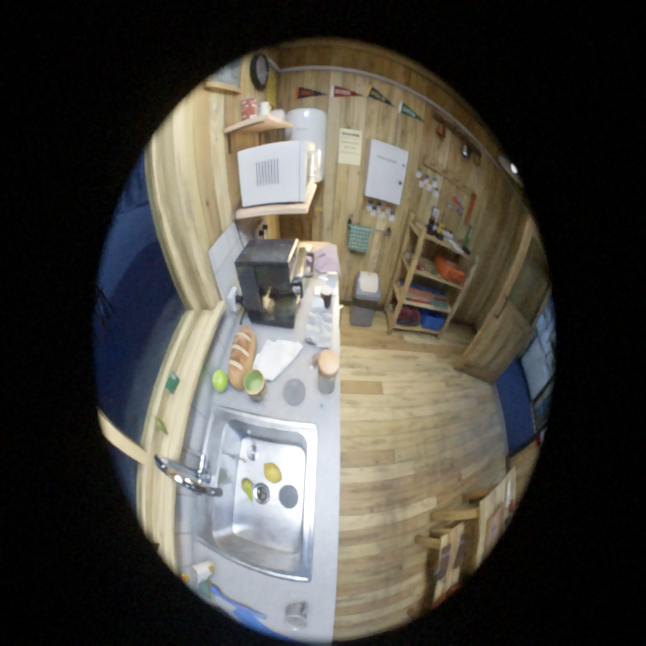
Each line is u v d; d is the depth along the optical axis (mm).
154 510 187
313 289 1046
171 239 380
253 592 241
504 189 690
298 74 563
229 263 745
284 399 682
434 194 1213
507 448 1126
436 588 325
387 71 446
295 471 677
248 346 714
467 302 2052
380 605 528
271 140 922
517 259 670
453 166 924
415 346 2051
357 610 528
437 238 1281
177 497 304
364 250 1719
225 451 568
